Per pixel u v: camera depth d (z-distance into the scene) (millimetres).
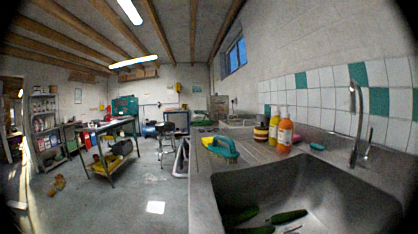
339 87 267
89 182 969
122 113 3341
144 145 3121
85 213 401
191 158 463
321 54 331
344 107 250
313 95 452
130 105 3355
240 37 1682
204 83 4170
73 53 1052
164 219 838
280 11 490
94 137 2570
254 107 1203
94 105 2901
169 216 897
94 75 2504
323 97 381
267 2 567
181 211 1001
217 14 1427
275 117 553
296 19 393
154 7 1045
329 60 291
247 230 262
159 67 3912
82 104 2217
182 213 970
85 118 2387
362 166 106
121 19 1030
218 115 1287
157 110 4080
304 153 399
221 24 1744
